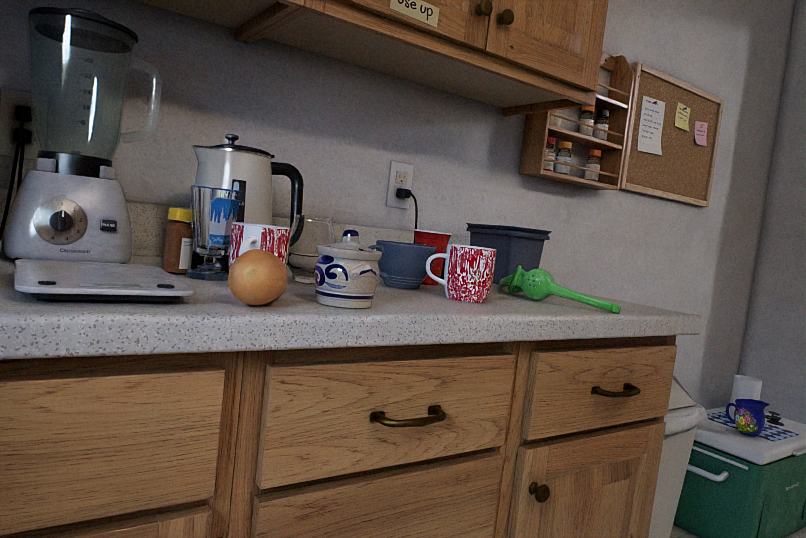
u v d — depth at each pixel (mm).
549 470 972
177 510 633
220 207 853
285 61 1250
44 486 539
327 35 1151
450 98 1519
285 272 677
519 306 974
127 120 1088
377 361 745
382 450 763
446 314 777
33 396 525
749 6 2330
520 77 1237
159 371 596
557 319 894
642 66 1935
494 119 1616
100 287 582
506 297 1095
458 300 953
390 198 1443
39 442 532
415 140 1471
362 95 1368
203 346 582
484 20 1135
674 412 1784
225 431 656
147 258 1068
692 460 2129
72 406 545
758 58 2422
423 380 789
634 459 1134
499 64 1198
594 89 1349
